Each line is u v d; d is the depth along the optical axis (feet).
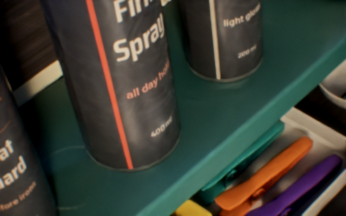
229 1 1.243
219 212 1.813
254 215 1.691
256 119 1.327
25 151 1.033
